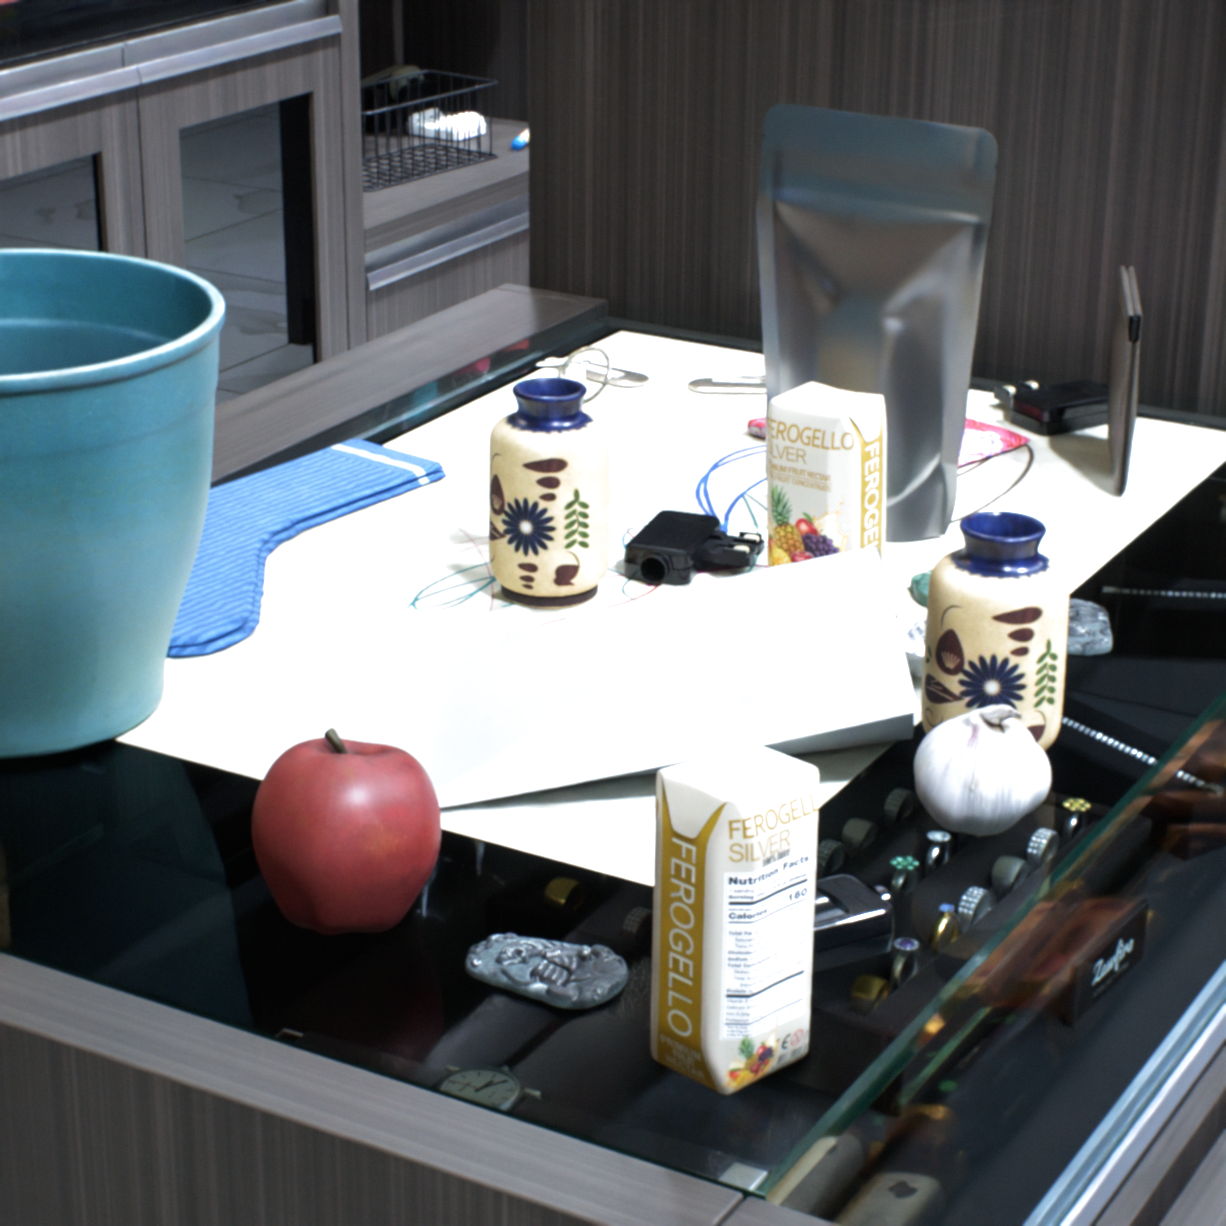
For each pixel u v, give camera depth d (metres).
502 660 1.153
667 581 1.276
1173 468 1.436
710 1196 0.818
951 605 1.065
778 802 0.844
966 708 1.074
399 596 1.261
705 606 1.112
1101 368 1.580
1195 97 1.502
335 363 1.597
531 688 1.110
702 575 1.288
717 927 0.845
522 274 3.608
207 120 2.976
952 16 1.557
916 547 1.325
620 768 1.056
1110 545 1.329
